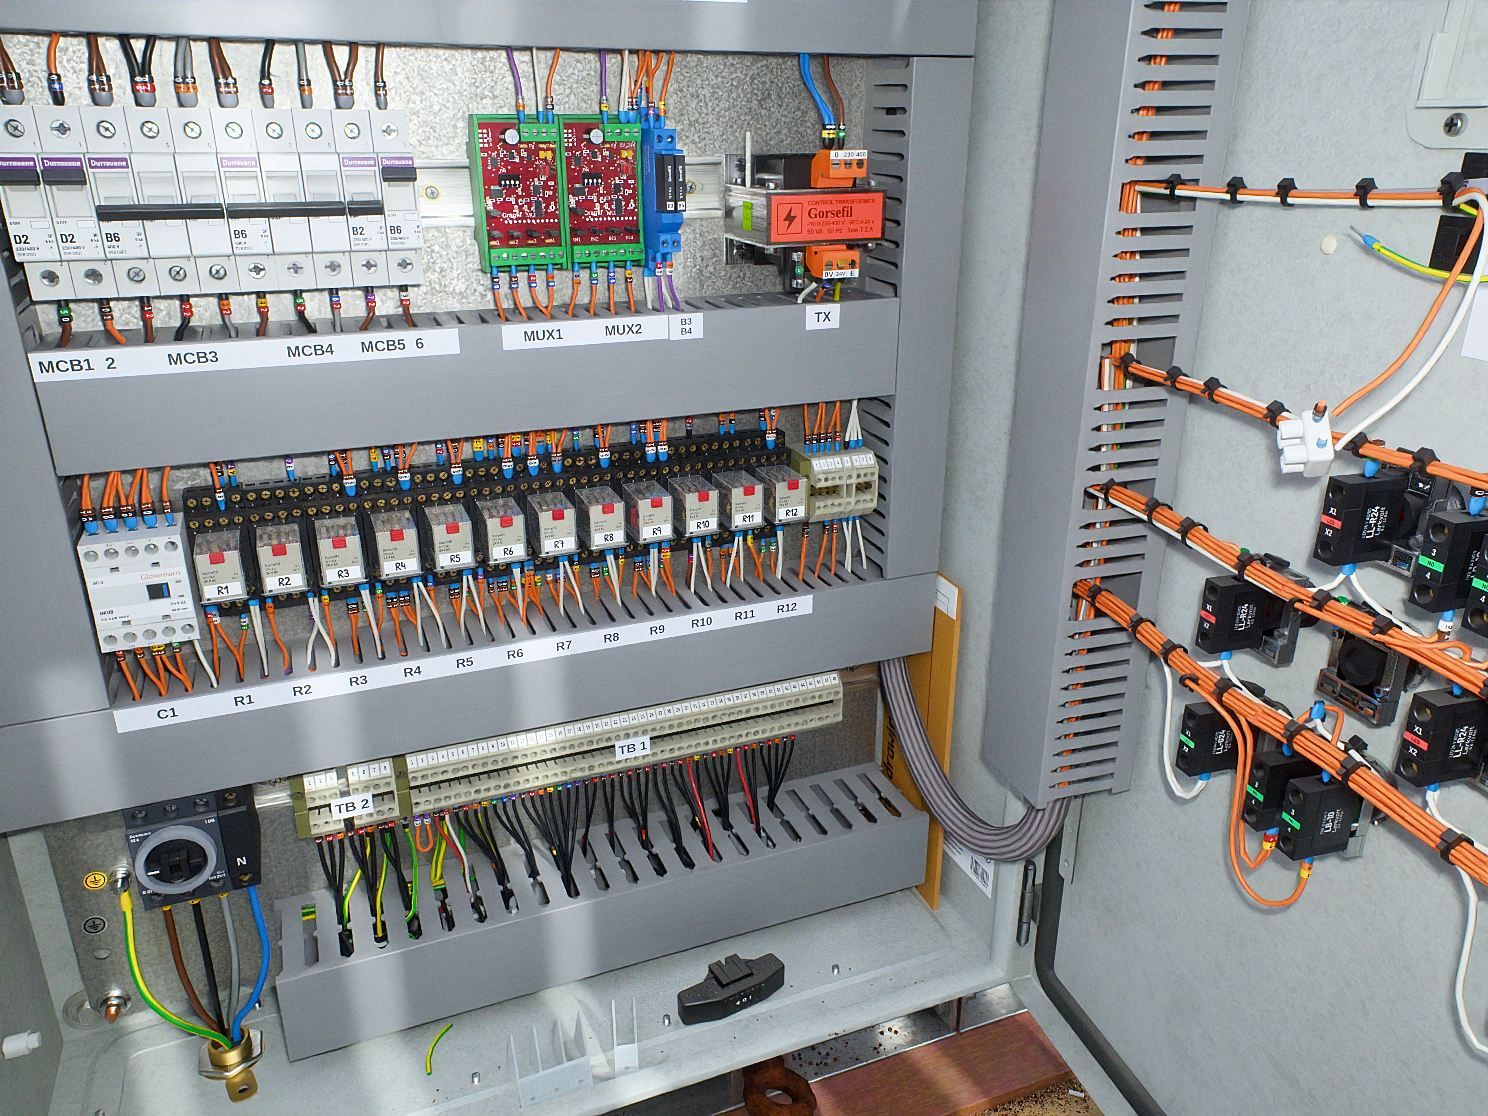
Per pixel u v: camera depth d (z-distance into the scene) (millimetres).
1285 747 466
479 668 661
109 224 510
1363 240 413
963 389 736
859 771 870
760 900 780
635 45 575
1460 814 436
